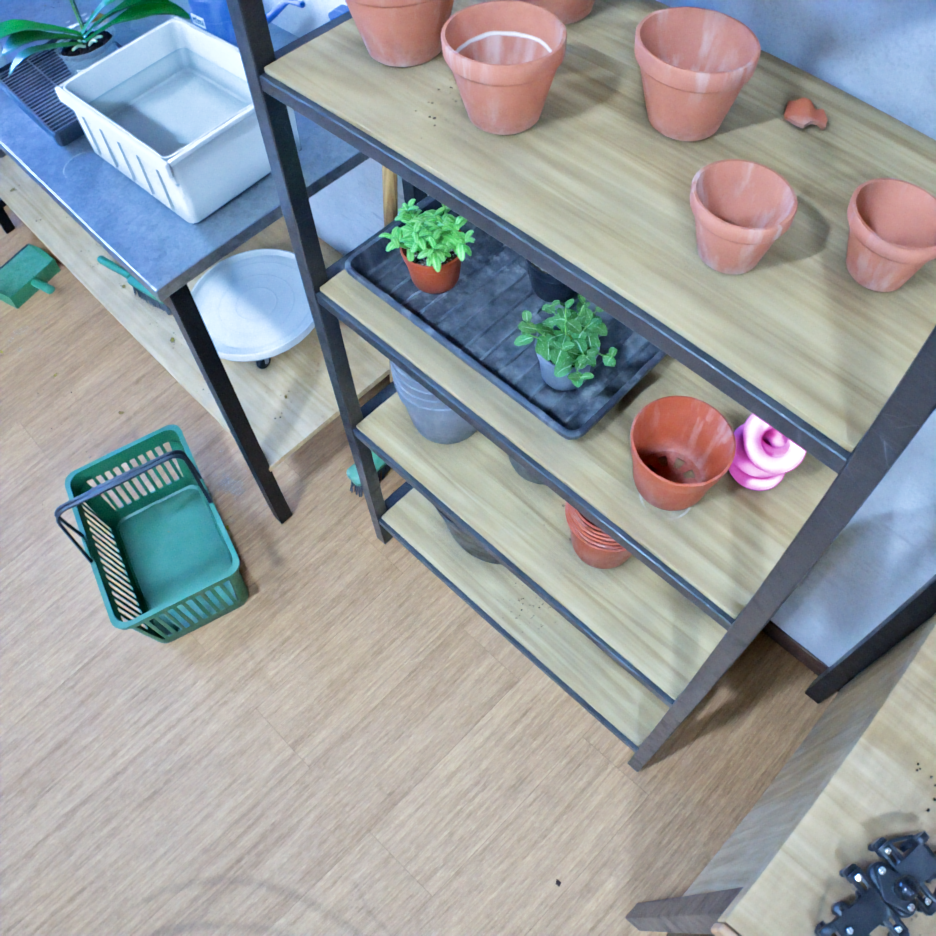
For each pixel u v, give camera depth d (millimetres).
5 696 1803
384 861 1609
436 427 1451
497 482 1476
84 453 2152
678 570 974
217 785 1696
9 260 2557
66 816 1659
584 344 1042
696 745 1710
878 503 1284
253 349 1916
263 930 1538
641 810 1645
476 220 787
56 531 2031
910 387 524
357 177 1859
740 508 1013
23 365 2322
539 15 784
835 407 638
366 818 1656
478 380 1128
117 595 1935
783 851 800
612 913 1539
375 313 1197
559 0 891
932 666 894
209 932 1536
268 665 1837
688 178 781
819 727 1499
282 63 908
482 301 1198
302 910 1559
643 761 1594
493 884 1579
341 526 2017
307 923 1545
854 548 1404
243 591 1864
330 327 1310
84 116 1319
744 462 984
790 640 1766
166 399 2236
